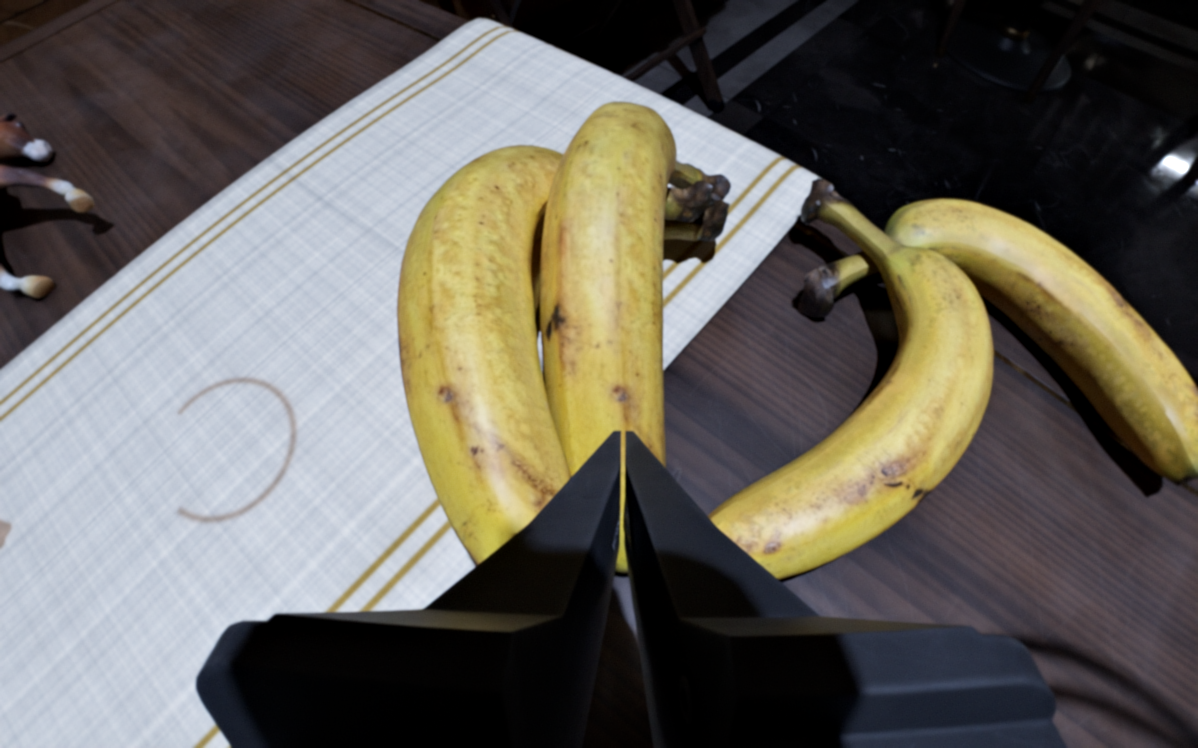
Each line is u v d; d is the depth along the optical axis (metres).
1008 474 0.224
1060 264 0.229
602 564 0.099
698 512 0.094
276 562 0.214
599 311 0.175
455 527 0.160
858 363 0.249
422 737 0.051
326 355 0.256
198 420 0.243
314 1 0.404
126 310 0.271
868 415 0.201
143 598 0.208
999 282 0.244
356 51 0.366
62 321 0.270
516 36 0.357
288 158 0.316
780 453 0.231
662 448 0.193
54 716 0.187
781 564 0.188
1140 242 1.268
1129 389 0.208
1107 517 0.213
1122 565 0.204
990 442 0.230
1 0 0.705
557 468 0.161
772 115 1.461
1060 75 1.554
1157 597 0.198
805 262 0.274
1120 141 1.443
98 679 0.193
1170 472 0.201
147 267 0.284
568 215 0.178
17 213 0.312
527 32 1.508
